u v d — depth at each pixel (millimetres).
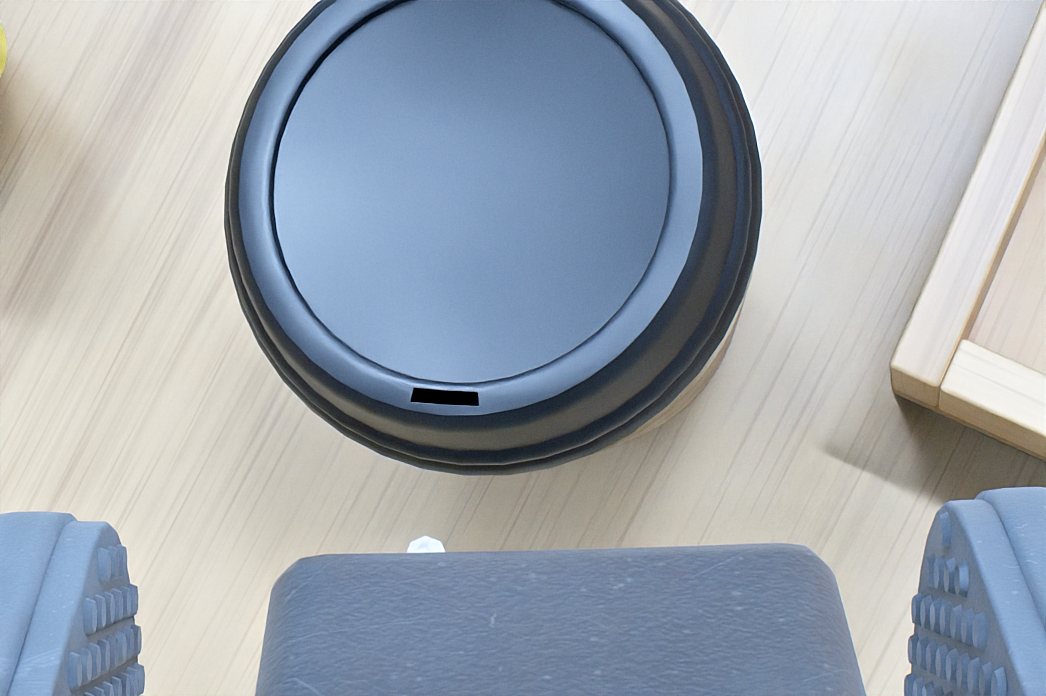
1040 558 178
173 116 408
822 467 363
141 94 411
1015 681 165
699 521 367
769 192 375
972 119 367
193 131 406
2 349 408
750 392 369
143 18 413
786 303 370
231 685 384
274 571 386
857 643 355
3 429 405
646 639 121
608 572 128
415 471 382
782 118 376
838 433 363
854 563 358
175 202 405
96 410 401
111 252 406
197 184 404
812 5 379
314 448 388
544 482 376
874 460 361
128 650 208
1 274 411
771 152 376
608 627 122
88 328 404
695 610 123
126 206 407
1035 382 318
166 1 413
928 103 370
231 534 389
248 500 390
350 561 131
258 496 389
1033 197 354
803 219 372
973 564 182
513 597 126
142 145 408
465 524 378
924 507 357
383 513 383
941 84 370
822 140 374
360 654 122
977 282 323
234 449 392
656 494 370
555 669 119
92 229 408
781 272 371
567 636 122
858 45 375
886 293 365
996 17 369
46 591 188
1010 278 352
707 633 121
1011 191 324
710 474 368
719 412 370
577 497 374
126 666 210
